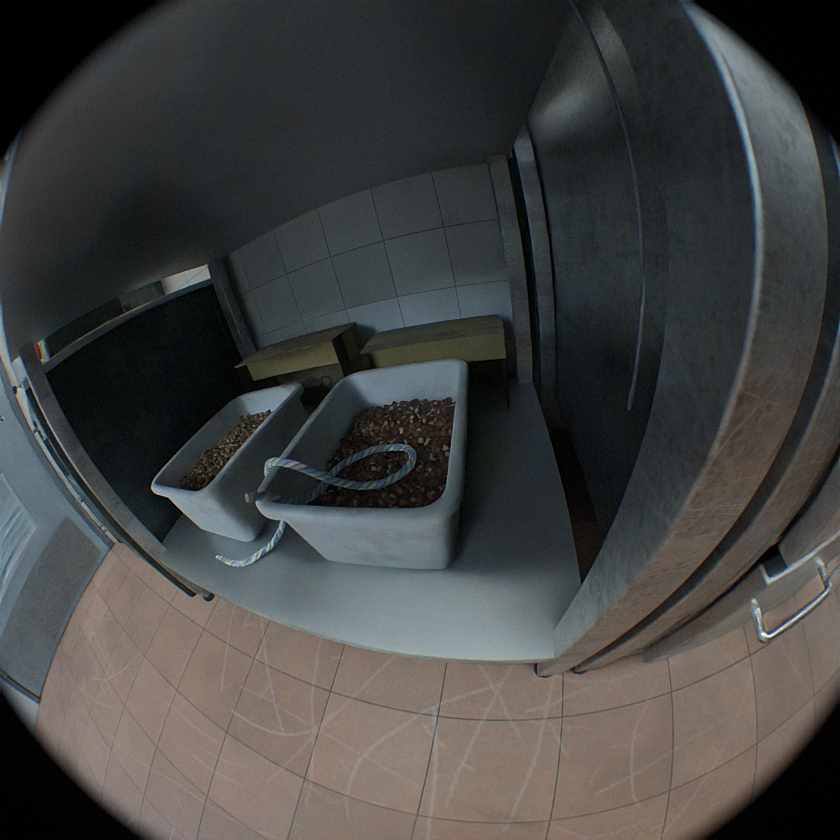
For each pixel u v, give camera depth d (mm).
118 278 276
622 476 308
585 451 473
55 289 124
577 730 221
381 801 166
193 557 415
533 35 59
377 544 317
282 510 282
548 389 687
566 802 113
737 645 184
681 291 54
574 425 542
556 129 242
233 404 643
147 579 572
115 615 426
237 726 261
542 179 402
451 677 357
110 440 382
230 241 514
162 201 173
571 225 346
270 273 679
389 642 273
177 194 182
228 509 388
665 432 75
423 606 307
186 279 702
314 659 408
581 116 165
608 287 283
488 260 593
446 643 262
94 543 610
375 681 367
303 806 137
